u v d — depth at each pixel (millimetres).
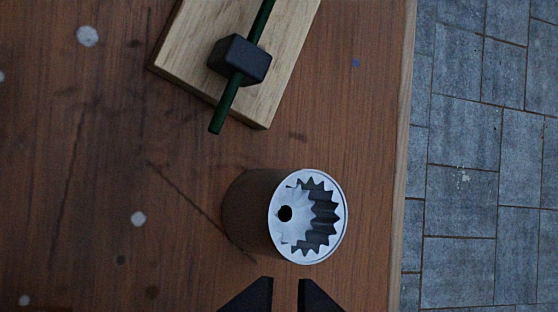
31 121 264
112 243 282
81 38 275
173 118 298
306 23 327
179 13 288
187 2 290
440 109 1664
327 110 349
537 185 1886
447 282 1671
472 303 1723
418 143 1619
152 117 293
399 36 379
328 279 348
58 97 270
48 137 267
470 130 1728
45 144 266
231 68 282
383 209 371
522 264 1843
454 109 1694
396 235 377
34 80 264
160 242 294
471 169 1730
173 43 286
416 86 1617
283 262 332
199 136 306
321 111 346
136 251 288
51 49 268
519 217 1838
